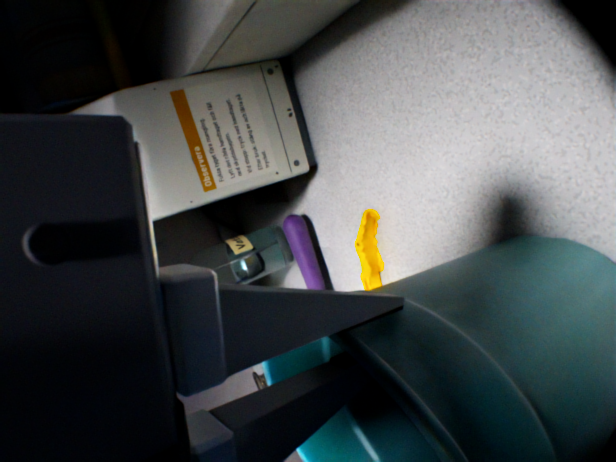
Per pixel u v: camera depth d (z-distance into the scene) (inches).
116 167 2.10
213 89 11.98
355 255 14.45
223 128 12.35
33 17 12.92
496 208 8.34
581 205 6.54
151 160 11.66
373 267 13.18
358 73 10.42
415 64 8.61
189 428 3.42
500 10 6.22
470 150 8.33
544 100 6.35
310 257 16.05
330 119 12.46
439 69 8.10
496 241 8.70
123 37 14.50
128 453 2.37
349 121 11.67
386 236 12.37
